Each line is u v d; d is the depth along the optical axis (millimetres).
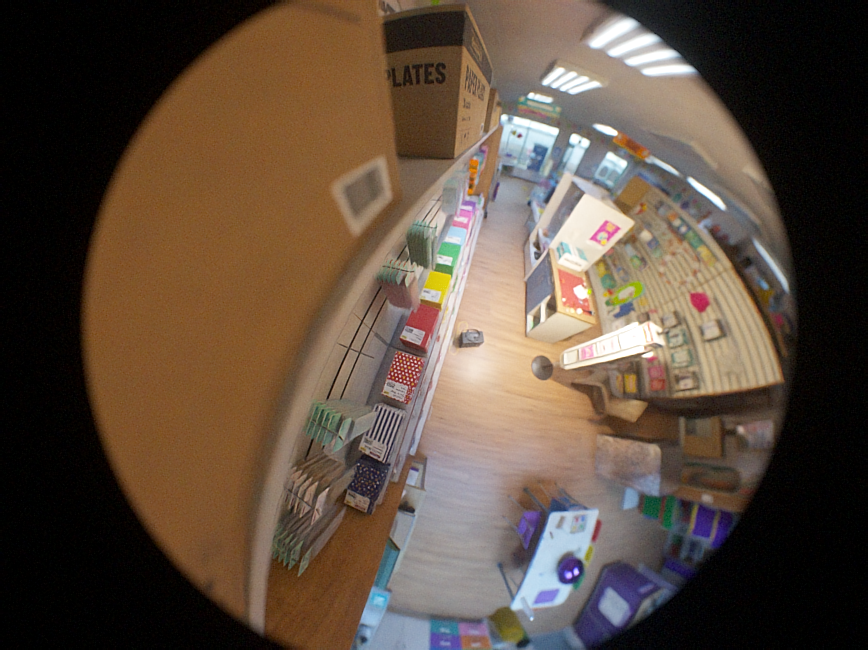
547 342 2278
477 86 187
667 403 1460
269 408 62
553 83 819
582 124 2961
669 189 2016
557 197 1975
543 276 2069
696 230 833
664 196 1251
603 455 1385
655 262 1623
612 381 1899
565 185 1757
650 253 1577
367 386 840
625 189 1830
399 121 201
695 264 926
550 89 1156
